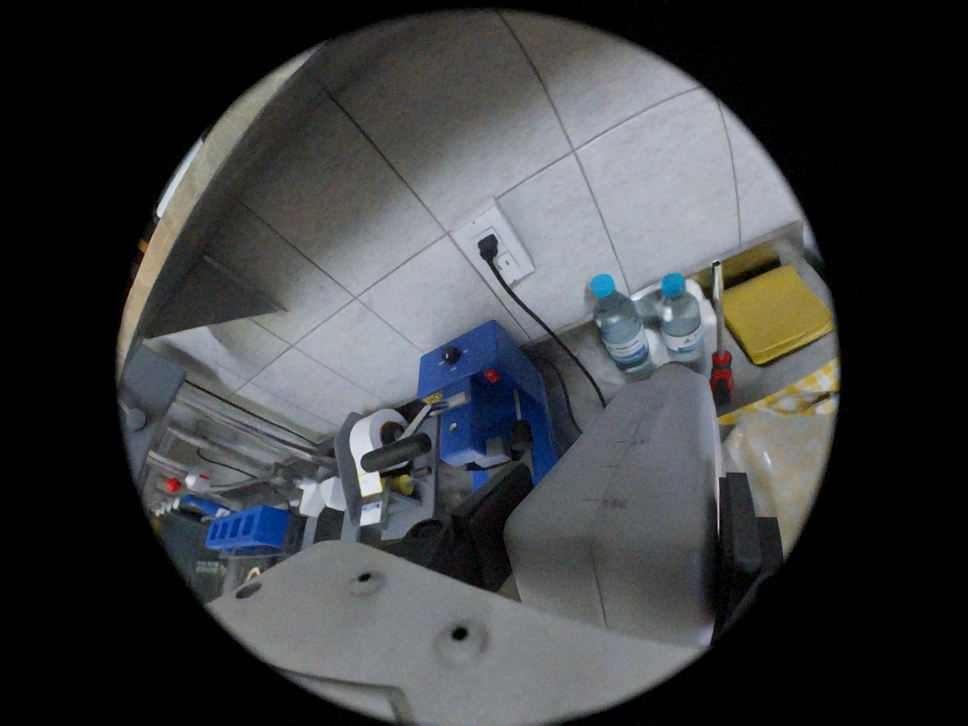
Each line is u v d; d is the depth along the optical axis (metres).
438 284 0.520
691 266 0.504
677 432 0.120
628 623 0.075
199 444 0.769
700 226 0.446
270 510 0.918
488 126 0.346
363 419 0.684
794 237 0.427
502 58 0.291
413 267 0.493
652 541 0.069
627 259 0.494
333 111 0.321
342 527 0.750
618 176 0.393
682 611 0.064
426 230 0.446
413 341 0.622
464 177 0.391
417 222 0.436
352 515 0.622
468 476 0.641
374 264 0.485
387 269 0.493
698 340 0.456
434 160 0.373
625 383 0.551
